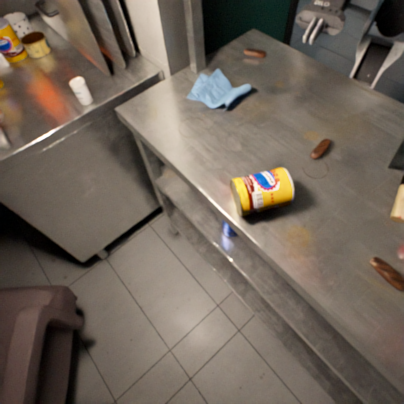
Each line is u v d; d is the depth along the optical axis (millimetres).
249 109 802
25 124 862
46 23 1173
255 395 1194
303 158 700
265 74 877
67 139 888
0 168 804
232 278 1225
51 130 840
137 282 1476
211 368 1255
